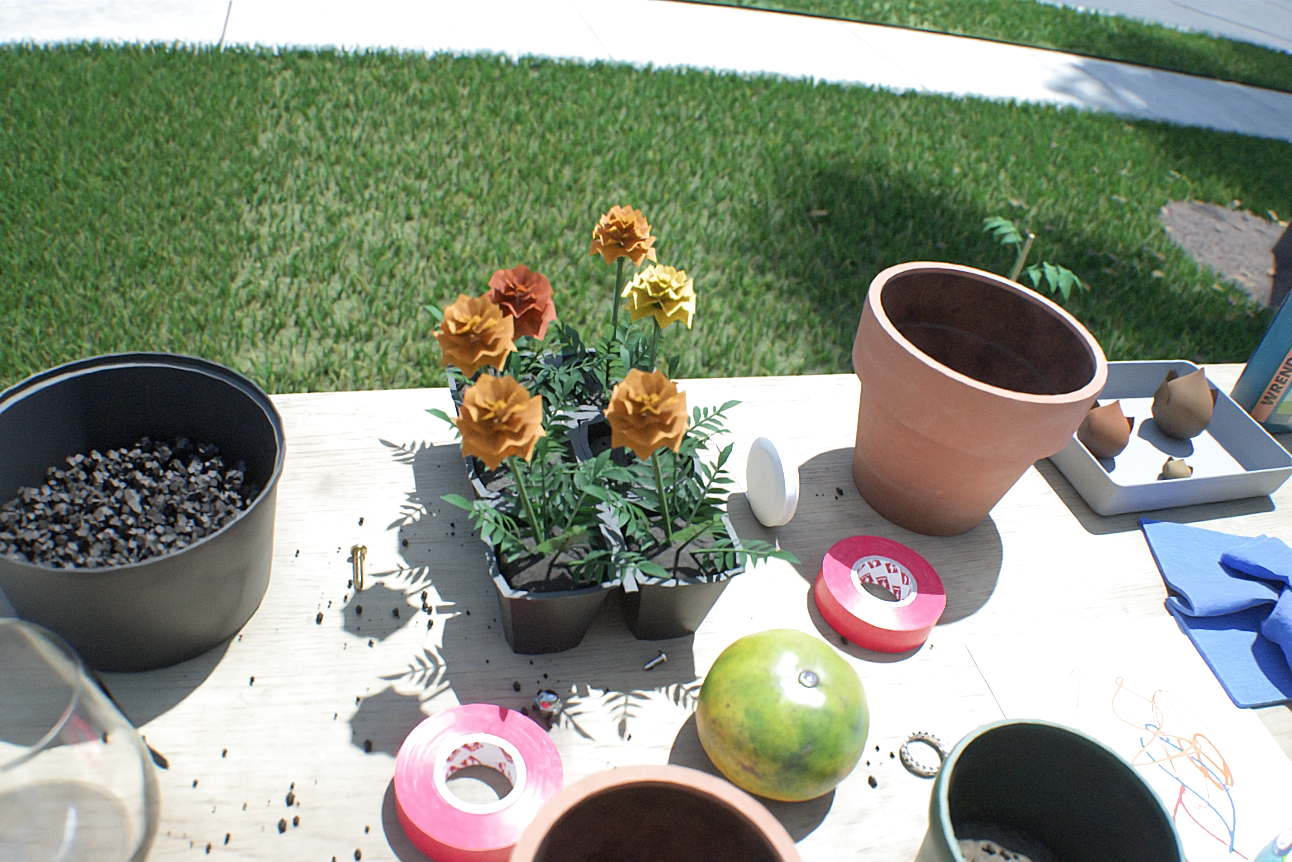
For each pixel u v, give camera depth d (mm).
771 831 333
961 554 604
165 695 429
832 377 736
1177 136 4359
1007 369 637
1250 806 481
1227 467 732
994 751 397
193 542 446
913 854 434
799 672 426
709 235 2633
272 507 453
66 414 474
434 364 1984
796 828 436
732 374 2146
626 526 501
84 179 2364
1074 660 547
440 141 2789
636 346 588
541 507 480
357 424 601
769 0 4942
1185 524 670
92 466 480
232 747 416
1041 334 616
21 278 1944
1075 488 675
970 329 646
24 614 410
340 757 423
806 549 584
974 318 640
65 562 438
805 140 3392
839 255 2662
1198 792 484
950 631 550
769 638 442
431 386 1924
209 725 422
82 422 483
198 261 2117
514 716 435
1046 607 579
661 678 491
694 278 2437
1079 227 3246
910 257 2743
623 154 2942
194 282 2083
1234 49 6922
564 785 434
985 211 3120
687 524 496
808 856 425
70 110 2592
